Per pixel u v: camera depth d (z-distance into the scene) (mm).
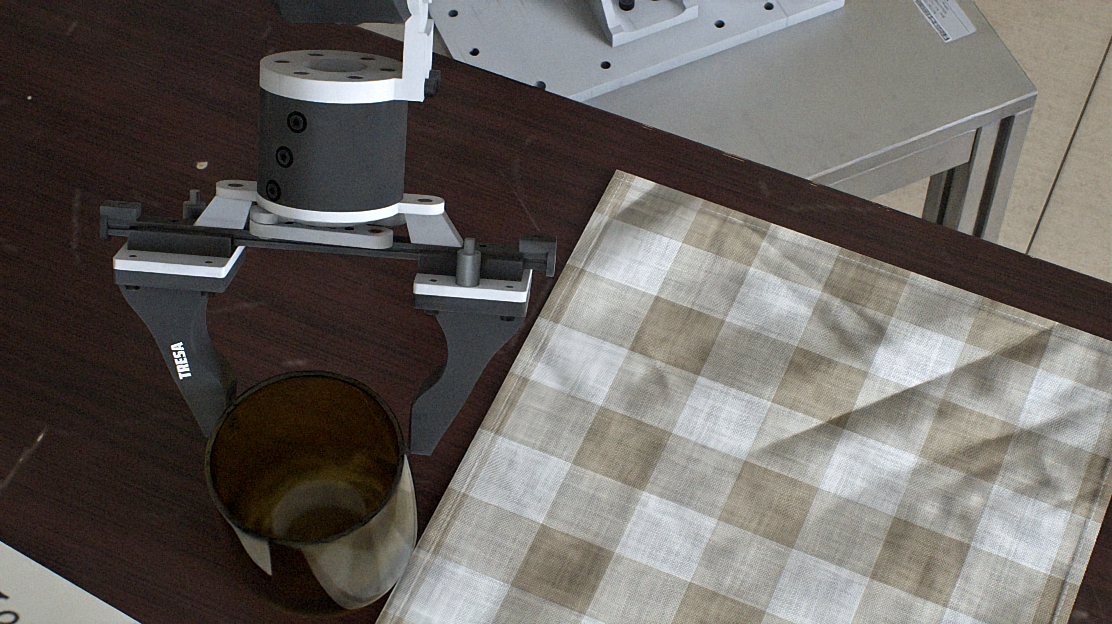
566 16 1381
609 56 1362
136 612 881
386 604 880
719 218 979
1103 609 874
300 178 799
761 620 873
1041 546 888
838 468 909
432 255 823
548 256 825
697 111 1350
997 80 1359
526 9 1385
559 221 981
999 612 873
